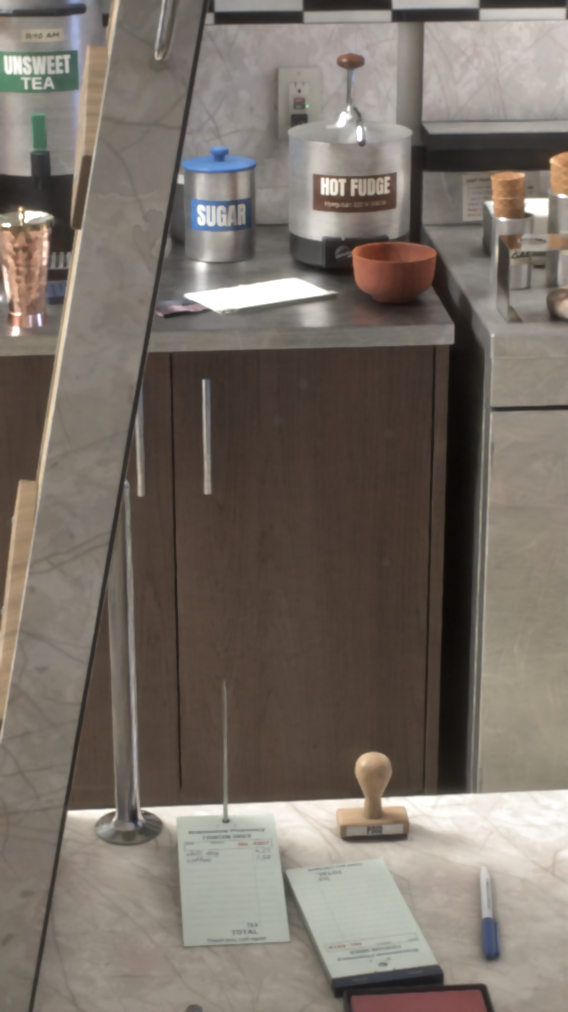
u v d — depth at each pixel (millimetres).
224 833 1758
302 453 2915
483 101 3340
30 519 1614
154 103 1124
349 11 3276
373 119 3337
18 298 2798
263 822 1772
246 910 1673
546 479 2865
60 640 1233
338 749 3088
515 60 3320
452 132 3268
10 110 3074
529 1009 1555
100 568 1218
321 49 3290
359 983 1570
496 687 2975
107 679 3016
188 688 3032
